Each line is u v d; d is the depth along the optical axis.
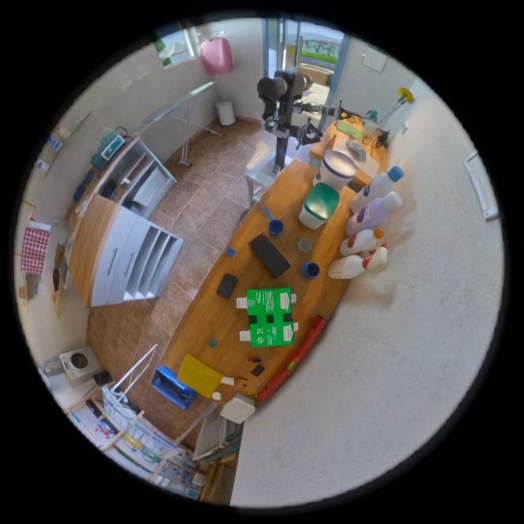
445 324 0.090
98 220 0.539
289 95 0.356
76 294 1.028
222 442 0.510
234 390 0.448
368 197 0.402
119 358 1.276
